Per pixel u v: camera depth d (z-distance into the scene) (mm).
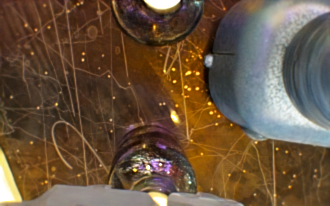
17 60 253
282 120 207
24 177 261
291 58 180
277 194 271
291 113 206
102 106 259
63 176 262
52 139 259
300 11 201
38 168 260
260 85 203
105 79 257
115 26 255
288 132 211
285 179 270
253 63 204
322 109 173
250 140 266
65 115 258
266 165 268
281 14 201
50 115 258
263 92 203
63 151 260
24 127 258
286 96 204
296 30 201
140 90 259
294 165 269
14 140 258
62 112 258
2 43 252
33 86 255
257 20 205
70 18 253
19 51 253
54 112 258
